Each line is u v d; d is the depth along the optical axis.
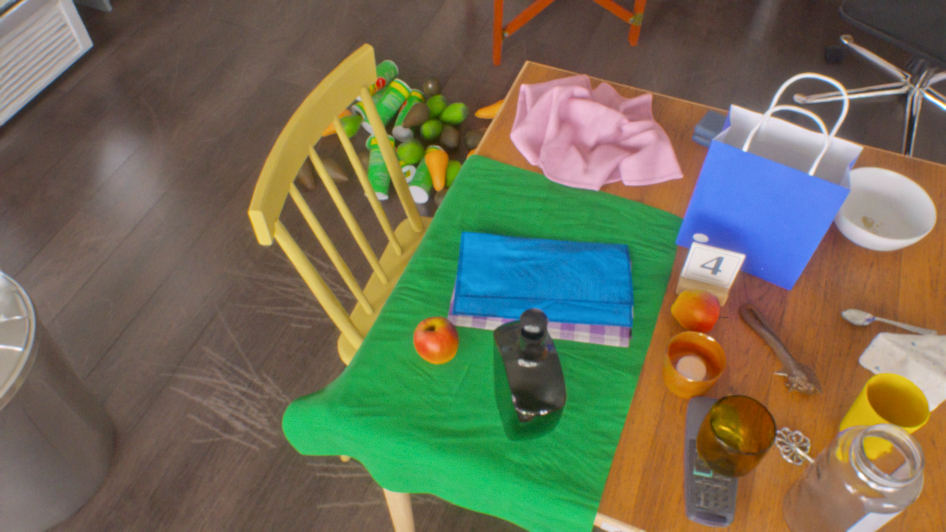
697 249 1.037
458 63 2.599
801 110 0.894
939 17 1.938
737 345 1.051
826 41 2.685
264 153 2.325
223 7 2.792
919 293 1.107
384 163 2.168
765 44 2.673
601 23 2.744
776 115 2.392
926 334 1.062
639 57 2.624
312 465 1.713
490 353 1.039
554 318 1.070
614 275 1.114
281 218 2.165
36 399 1.396
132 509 1.650
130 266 2.056
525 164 1.265
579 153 1.247
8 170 2.275
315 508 1.653
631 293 1.094
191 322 1.947
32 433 1.409
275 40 2.672
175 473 1.700
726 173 1.014
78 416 1.552
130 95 2.488
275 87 2.516
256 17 2.755
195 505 1.656
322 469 1.708
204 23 2.731
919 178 1.250
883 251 1.155
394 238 1.475
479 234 1.154
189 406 1.801
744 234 1.074
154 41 2.665
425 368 1.025
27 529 1.584
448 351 0.992
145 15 2.759
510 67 2.587
